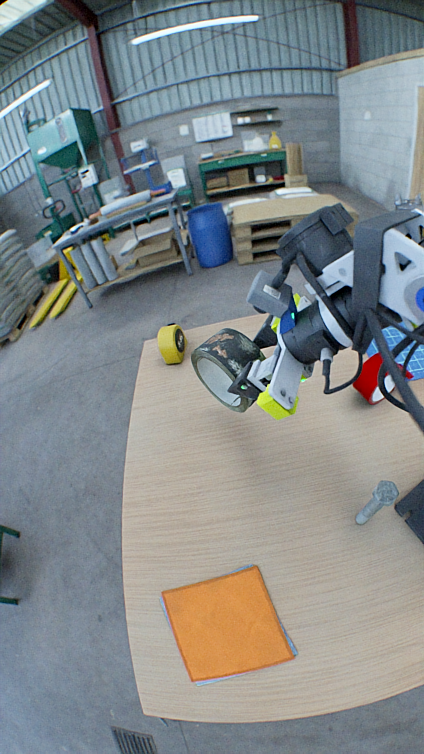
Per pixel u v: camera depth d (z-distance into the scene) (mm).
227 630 291
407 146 2316
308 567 338
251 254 2404
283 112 3270
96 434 1516
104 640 839
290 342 263
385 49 1981
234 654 270
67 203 3660
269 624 294
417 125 1924
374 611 292
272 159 3684
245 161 3645
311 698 227
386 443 433
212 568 345
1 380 2021
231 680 248
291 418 475
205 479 424
